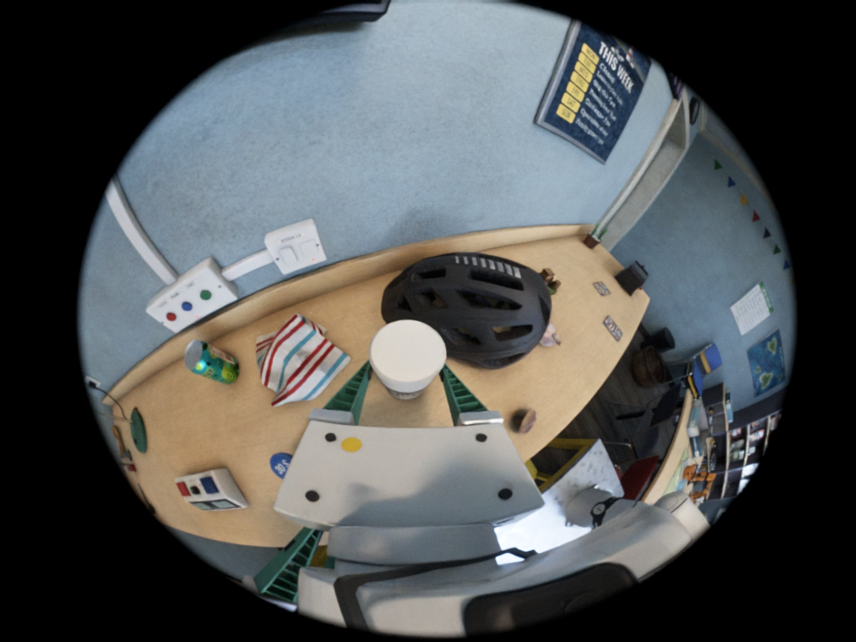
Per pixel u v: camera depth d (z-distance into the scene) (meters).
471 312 0.271
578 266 0.634
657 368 1.372
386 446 0.083
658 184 0.741
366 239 0.364
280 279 0.322
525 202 0.471
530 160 0.329
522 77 0.115
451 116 0.190
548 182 0.421
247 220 0.189
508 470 0.070
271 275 0.301
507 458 0.078
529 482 0.061
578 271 0.615
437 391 0.334
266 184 0.165
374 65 0.071
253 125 0.077
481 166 0.312
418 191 0.317
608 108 0.150
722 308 0.662
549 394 0.357
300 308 0.374
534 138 0.267
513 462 0.075
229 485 0.122
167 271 0.117
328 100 0.102
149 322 0.124
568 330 0.456
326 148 0.170
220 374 0.217
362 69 0.072
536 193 0.450
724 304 0.628
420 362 0.157
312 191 0.219
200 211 0.118
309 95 0.082
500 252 0.575
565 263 0.622
